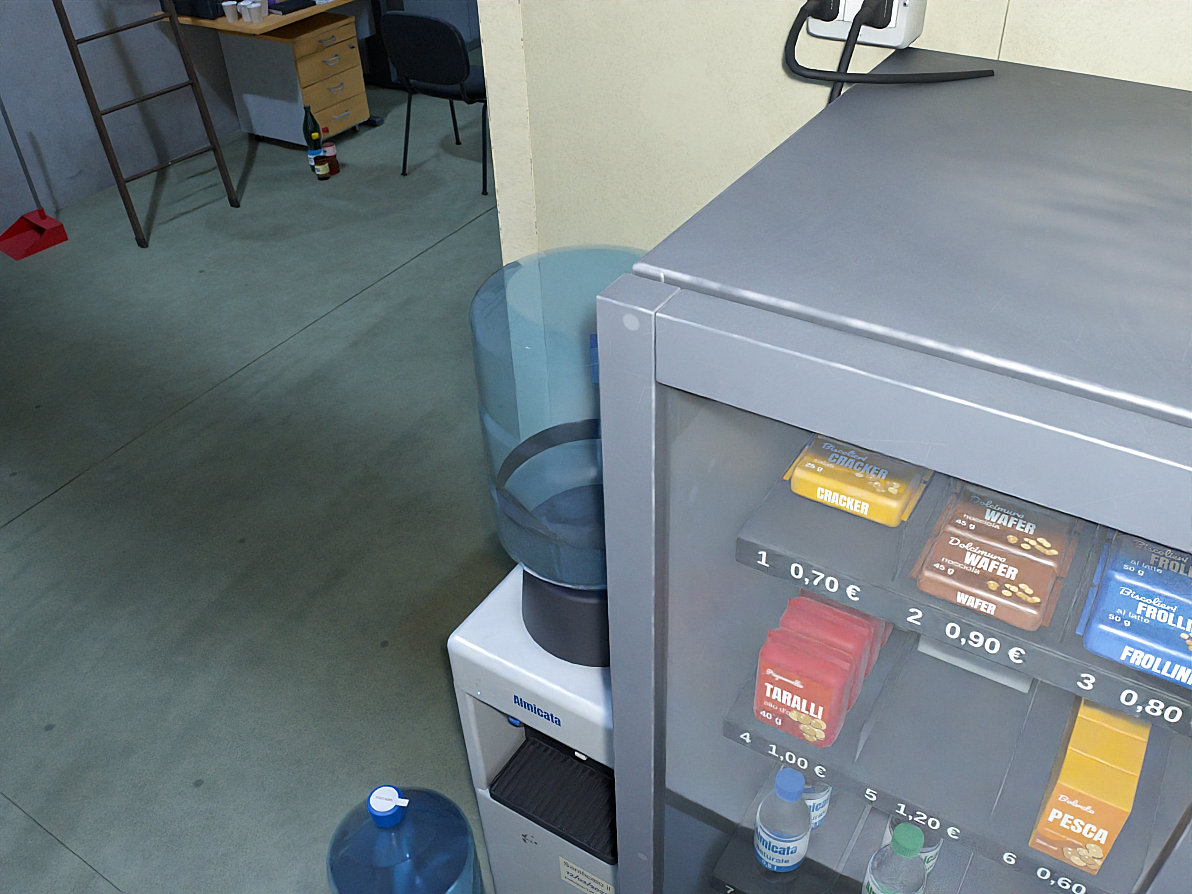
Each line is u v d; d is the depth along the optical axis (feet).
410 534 9.628
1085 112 2.607
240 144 17.938
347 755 7.674
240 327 12.814
